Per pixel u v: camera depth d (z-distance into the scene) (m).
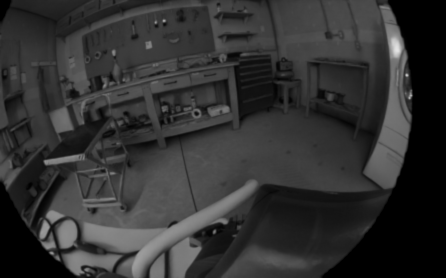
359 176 0.362
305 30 1.514
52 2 0.647
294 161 0.955
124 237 0.160
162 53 1.874
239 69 1.743
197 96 2.181
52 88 1.288
